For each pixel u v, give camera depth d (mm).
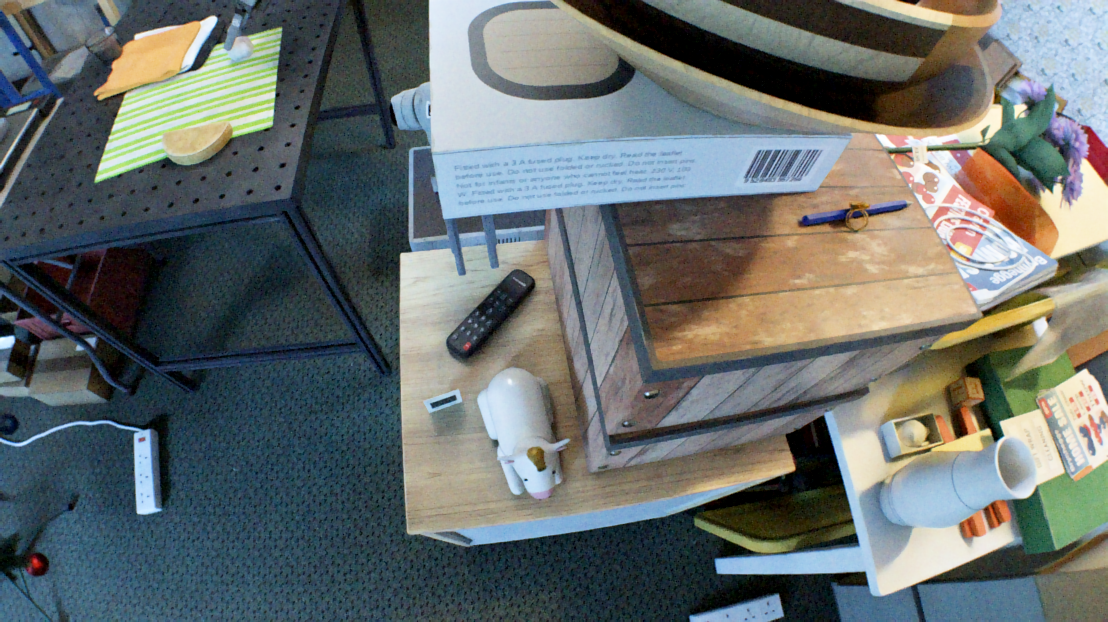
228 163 745
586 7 316
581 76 357
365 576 1138
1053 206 562
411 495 622
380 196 1753
